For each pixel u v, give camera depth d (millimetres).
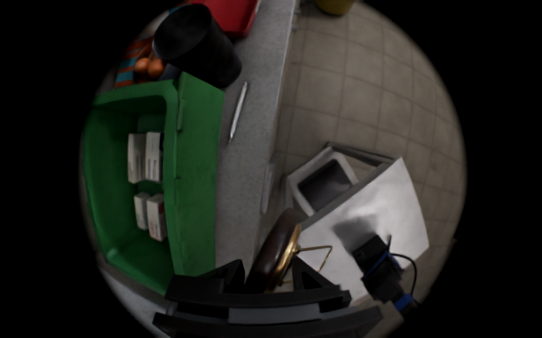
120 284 326
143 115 393
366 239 467
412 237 459
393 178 423
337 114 1205
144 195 408
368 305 1618
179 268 270
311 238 475
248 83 364
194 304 67
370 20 971
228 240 459
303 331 52
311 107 1209
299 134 1258
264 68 359
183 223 266
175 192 234
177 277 79
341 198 479
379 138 1215
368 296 1409
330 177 1058
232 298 69
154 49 180
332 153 1124
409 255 475
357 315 54
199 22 214
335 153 1123
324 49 1095
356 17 982
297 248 122
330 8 882
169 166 228
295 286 101
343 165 1136
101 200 300
